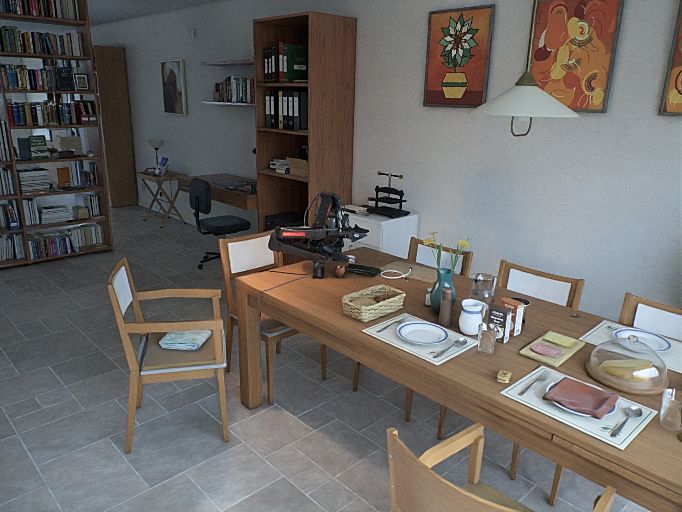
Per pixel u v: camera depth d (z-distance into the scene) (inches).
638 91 115.86
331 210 119.41
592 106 122.13
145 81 287.01
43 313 164.50
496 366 76.32
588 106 122.77
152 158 298.56
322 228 108.75
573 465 62.51
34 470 96.88
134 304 109.46
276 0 196.93
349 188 185.40
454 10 142.58
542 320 92.56
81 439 105.73
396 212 162.43
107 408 116.20
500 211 145.81
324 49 164.05
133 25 284.92
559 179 132.20
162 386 125.33
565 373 74.79
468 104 145.37
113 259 218.39
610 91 119.94
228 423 111.90
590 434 60.96
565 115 72.17
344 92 173.68
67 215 218.08
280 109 181.15
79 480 94.64
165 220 270.19
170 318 162.93
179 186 229.67
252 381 115.12
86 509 88.14
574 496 93.47
